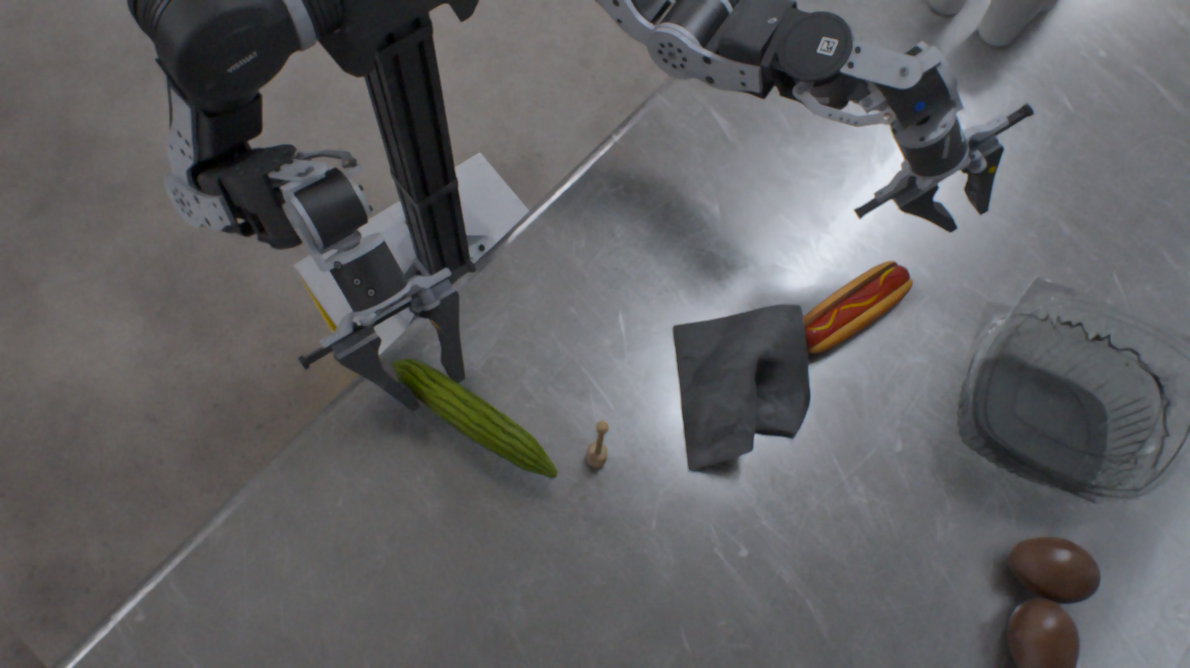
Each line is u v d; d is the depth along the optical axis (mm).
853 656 826
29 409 1795
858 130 1051
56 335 1857
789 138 1042
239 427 1805
